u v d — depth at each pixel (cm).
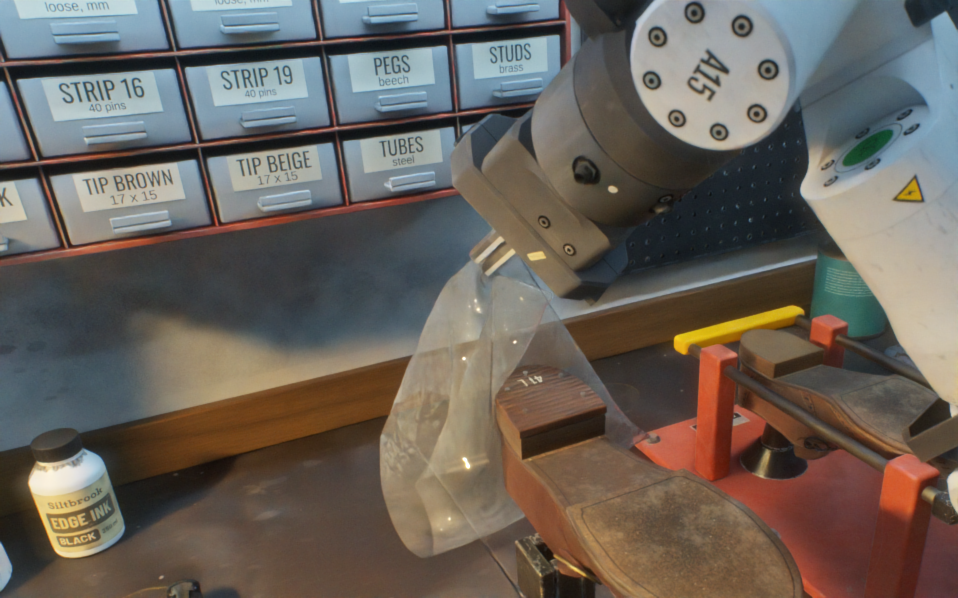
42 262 85.4
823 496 86.6
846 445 70.3
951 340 37.6
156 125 70.1
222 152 87.1
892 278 37.3
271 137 74.0
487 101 81.7
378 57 75.6
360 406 105.4
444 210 102.0
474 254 54.7
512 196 47.0
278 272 96.1
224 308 95.1
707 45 30.5
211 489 94.7
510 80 81.9
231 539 86.4
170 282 91.4
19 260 69.4
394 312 104.5
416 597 77.4
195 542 86.3
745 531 45.7
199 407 97.3
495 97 81.9
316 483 94.8
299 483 95.0
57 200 69.4
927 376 40.8
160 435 95.7
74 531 83.3
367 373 104.0
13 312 86.1
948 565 76.7
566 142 40.1
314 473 96.6
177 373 95.7
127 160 83.6
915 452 40.9
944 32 36.0
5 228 68.5
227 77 70.9
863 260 37.6
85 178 69.4
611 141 38.2
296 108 74.3
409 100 76.0
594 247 46.1
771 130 31.8
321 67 75.3
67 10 64.6
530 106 83.5
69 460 81.9
